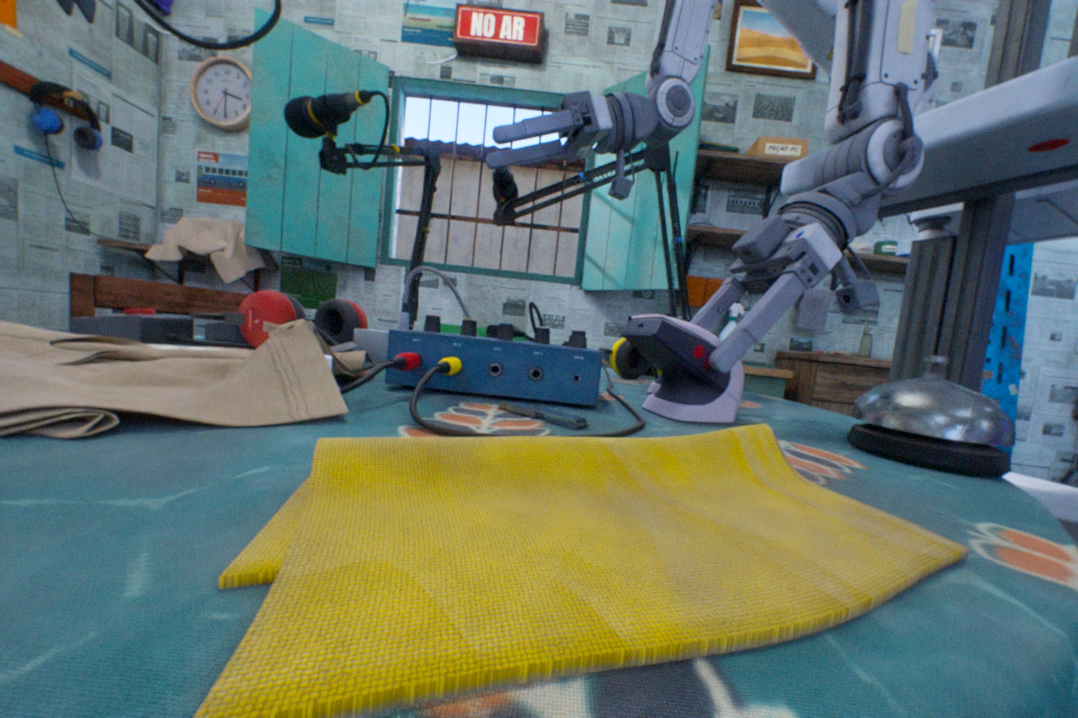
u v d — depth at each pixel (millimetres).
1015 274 1643
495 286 1698
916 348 648
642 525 113
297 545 85
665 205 1414
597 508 121
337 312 576
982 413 236
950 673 76
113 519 97
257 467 138
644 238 1471
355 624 67
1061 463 1730
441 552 89
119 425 166
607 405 361
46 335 259
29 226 1299
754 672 70
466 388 321
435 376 321
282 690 54
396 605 73
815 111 1634
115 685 56
